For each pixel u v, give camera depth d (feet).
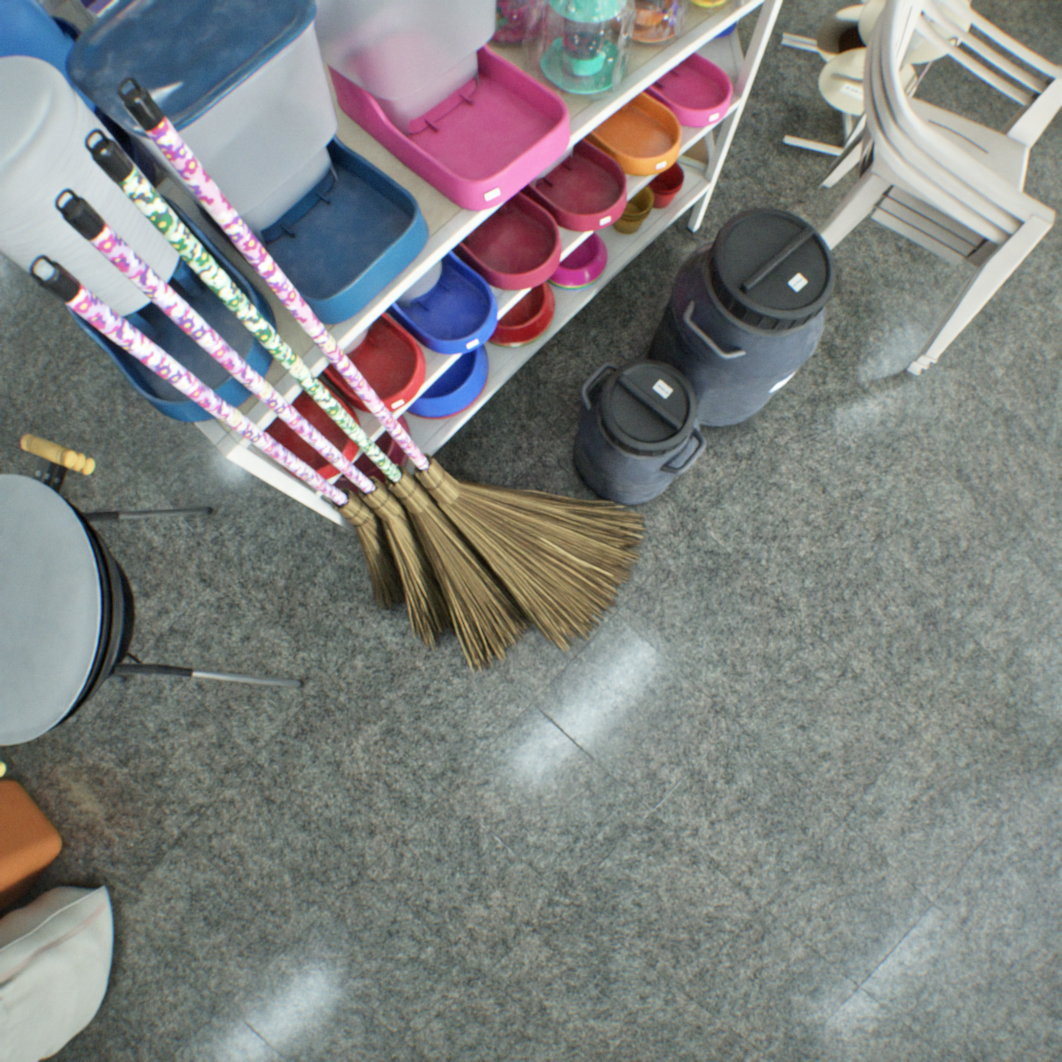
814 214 6.576
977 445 6.222
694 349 5.007
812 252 4.424
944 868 5.630
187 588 6.027
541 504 5.314
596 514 5.684
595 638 5.967
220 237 3.168
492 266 4.343
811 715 5.862
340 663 5.935
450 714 5.874
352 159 3.047
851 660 5.930
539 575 5.399
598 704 5.886
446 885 5.653
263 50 2.076
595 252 5.386
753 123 6.744
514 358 5.437
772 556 6.067
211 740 5.827
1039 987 5.414
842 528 6.103
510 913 5.616
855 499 6.142
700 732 5.847
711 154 5.731
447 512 4.832
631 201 5.495
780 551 6.074
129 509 6.134
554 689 5.905
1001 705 5.853
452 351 4.228
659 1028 5.439
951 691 5.879
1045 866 5.604
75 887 5.345
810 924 5.576
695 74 4.593
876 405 6.275
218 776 5.779
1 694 3.128
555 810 5.753
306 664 5.932
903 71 5.741
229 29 2.101
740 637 5.965
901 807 5.727
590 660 5.940
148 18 2.118
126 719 5.845
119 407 6.284
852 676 5.909
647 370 4.876
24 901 5.551
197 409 2.900
